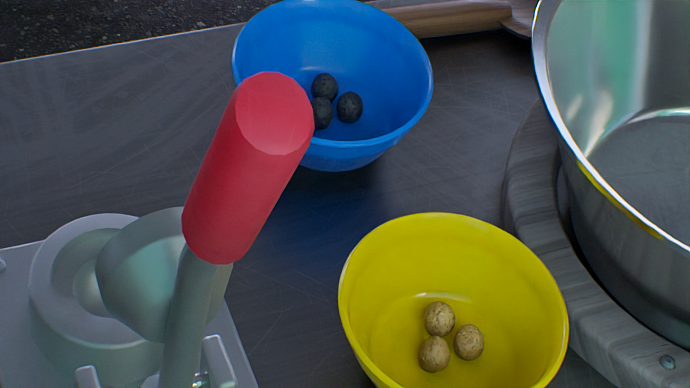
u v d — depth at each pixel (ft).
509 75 2.972
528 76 2.978
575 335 2.498
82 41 6.942
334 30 2.835
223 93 2.826
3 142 2.663
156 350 2.299
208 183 1.528
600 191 2.305
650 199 2.777
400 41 2.790
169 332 1.898
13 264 2.439
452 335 2.468
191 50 2.896
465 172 2.769
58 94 2.765
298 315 2.487
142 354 2.282
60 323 2.265
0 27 6.931
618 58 2.834
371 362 2.242
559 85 2.648
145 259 1.880
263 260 2.558
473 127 2.855
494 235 2.468
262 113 1.414
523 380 2.367
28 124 2.702
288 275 2.543
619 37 2.818
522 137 2.764
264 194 1.486
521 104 2.918
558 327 2.358
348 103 2.747
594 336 2.468
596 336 2.466
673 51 2.889
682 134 2.912
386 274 2.460
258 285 2.519
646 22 2.842
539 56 2.511
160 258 1.880
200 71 2.859
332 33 2.836
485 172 2.776
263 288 2.516
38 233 2.531
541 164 2.722
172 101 2.793
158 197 2.624
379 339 2.432
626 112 2.894
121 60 2.850
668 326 2.493
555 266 2.555
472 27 3.008
